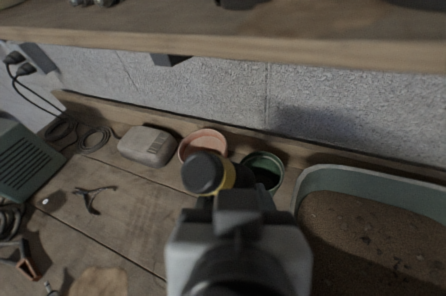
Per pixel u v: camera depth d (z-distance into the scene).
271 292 0.102
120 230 0.498
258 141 0.513
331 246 0.368
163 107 0.641
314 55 0.134
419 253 0.346
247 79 0.429
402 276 0.331
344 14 0.135
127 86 0.631
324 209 0.411
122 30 0.190
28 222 0.552
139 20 0.201
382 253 0.353
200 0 0.214
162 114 0.617
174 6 0.214
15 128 0.532
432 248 0.347
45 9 0.287
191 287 0.101
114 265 0.450
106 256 0.464
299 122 0.462
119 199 0.553
